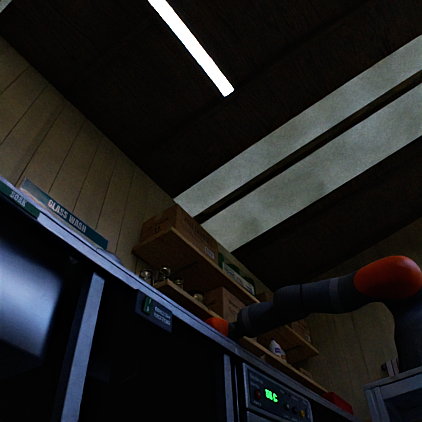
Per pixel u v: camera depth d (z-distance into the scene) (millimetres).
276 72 2117
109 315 923
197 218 2686
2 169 1369
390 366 2301
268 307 1489
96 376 824
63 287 715
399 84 2229
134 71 2012
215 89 2142
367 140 2520
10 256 634
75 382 577
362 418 2270
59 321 883
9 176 1386
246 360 1065
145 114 2186
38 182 1512
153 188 2344
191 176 2508
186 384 1124
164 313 828
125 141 2281
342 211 2889
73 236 716
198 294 1743
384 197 2853
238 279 2214
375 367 2444
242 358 1053
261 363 1134
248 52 2023
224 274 1987
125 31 1866
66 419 525
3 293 587
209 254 1964
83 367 606
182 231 1825
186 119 2241
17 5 1684
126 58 1960
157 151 2273
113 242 1761
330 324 2883
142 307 771
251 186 2532
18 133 1531
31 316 613
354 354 2603
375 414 815
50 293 674
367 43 2052
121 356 1089
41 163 1578
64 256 749
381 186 2679
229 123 2293
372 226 3045
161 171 2453
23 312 603
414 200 2919
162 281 1526
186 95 2143
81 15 1778
